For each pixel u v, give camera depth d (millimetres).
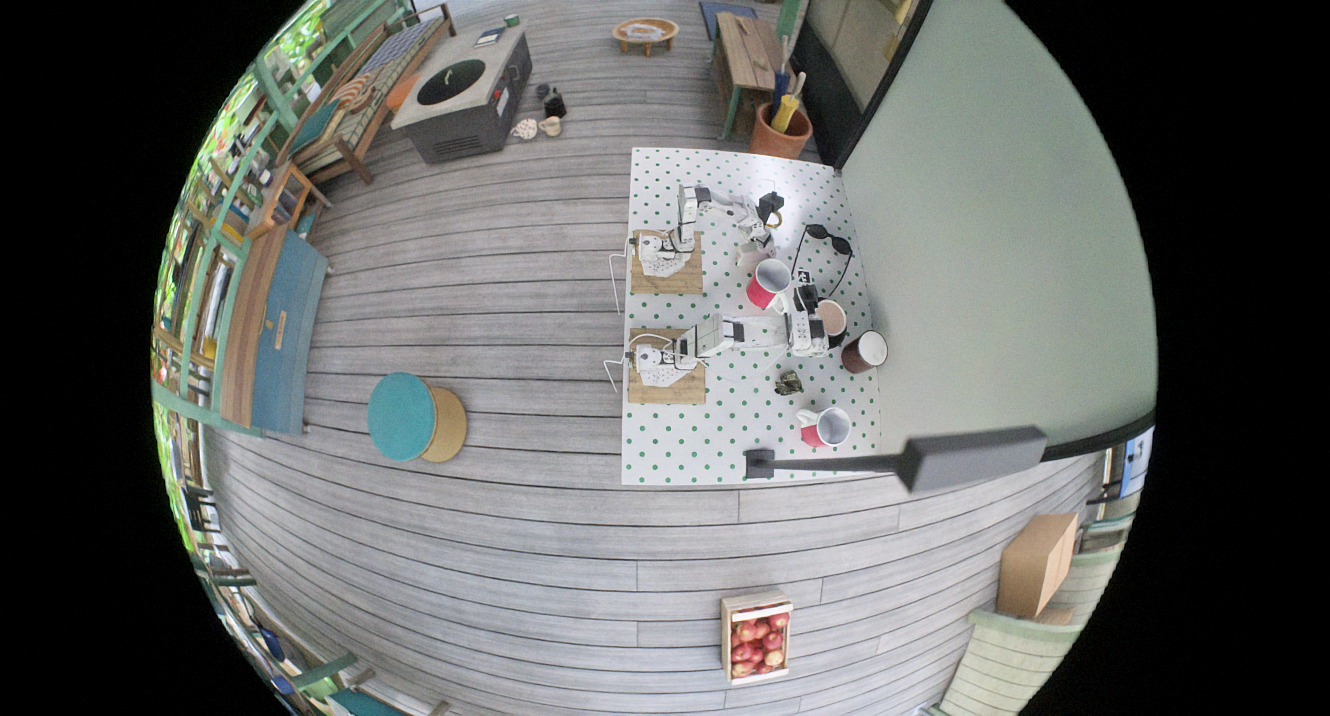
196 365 1386
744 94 1806
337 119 1570
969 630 1406
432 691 1323
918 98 556
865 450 872
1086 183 164
